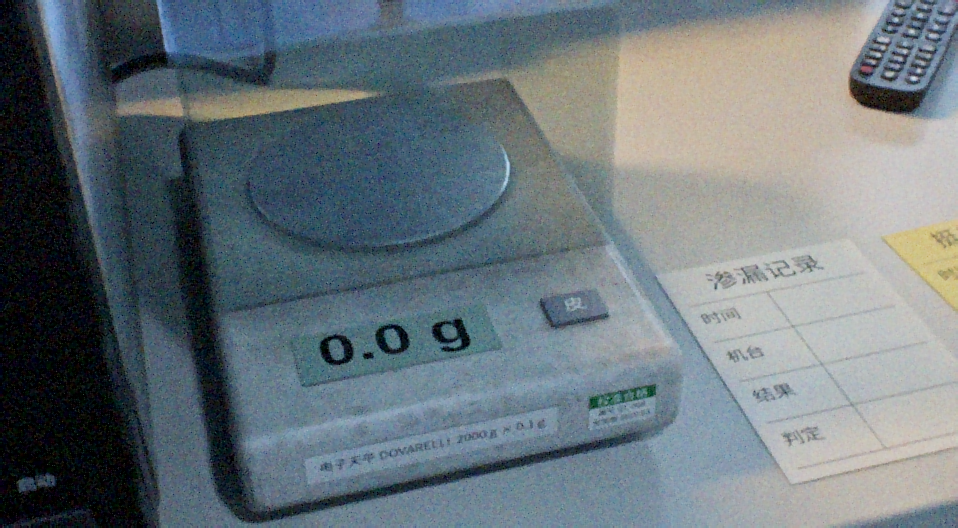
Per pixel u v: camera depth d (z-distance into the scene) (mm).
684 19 876
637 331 530
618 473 536
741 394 572
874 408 563
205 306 631
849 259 652
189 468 543
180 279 649
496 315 541
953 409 562
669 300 629
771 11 884
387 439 500
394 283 560
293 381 509
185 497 529
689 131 757
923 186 705
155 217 695
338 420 493
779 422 557
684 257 657
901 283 636
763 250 660
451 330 532
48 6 400
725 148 741
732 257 656
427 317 540
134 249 671
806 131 755
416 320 538
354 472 505
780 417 560
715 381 581
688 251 661
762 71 815
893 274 642
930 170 718
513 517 517
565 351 521
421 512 520
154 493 499
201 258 584
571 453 546
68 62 440
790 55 831
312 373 512
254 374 513
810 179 713
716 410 565
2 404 417
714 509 519
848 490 526
